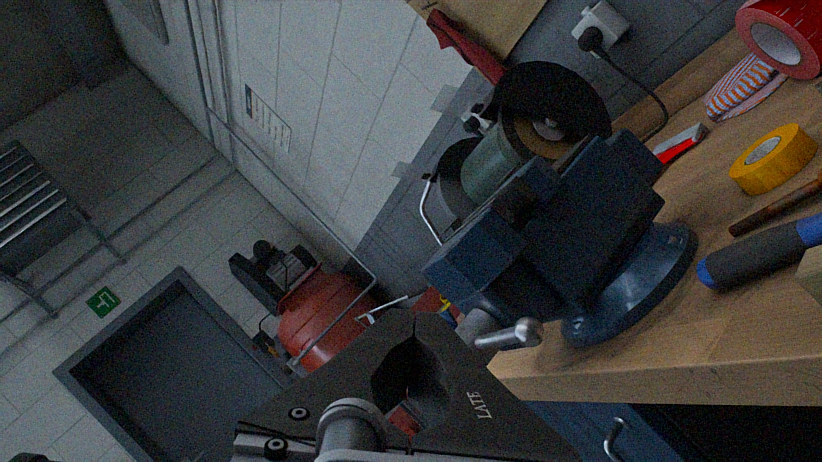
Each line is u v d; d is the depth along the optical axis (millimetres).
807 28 533
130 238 3508
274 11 1923
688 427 555
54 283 3310
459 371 163
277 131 2728
